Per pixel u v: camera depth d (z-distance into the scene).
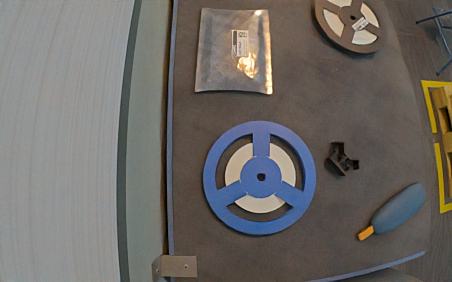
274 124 0.382
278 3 0.456
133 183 0.272
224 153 0.384
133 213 0.263
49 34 0.127
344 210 0.359
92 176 0.181
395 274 0.382
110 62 0.222
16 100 0.101
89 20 0.176
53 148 0.134
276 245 0.349
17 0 0.092
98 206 0.186
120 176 0.237
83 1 0.163
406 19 1.581
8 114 0.095
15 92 0.100
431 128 1.359
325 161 0.380
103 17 0.201
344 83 0.413
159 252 0.347
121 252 0.216
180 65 0.422
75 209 0.151
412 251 0.335
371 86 0.412
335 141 0.368
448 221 1.194
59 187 0.136
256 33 0.422
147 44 0.342
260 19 0.433
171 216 0.364
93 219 0.174
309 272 0.336
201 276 0.337
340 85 0.412
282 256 0.344
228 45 0.411
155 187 0.362
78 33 0.161
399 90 0.410
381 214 0.340
